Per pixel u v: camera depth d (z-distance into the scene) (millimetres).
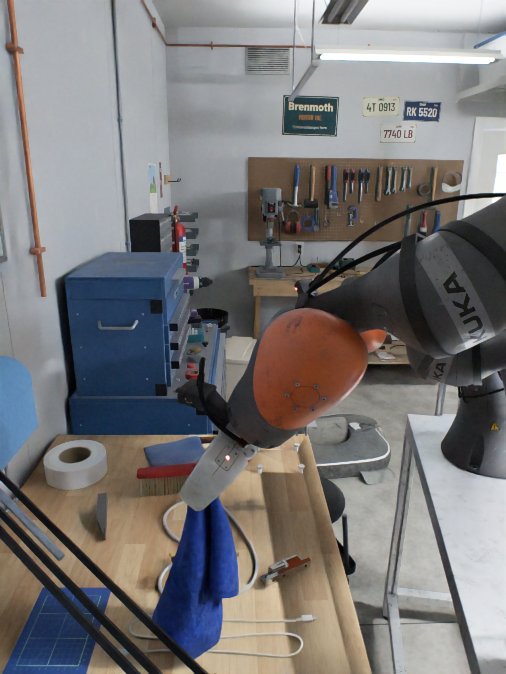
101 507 1101
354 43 3767
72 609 455
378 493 2671
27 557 486
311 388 563
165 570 958
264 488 1228
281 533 1072
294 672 765
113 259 1813
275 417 601
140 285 1506
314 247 4257
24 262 1290
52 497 1184
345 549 2015
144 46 2921
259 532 1075
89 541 1042
